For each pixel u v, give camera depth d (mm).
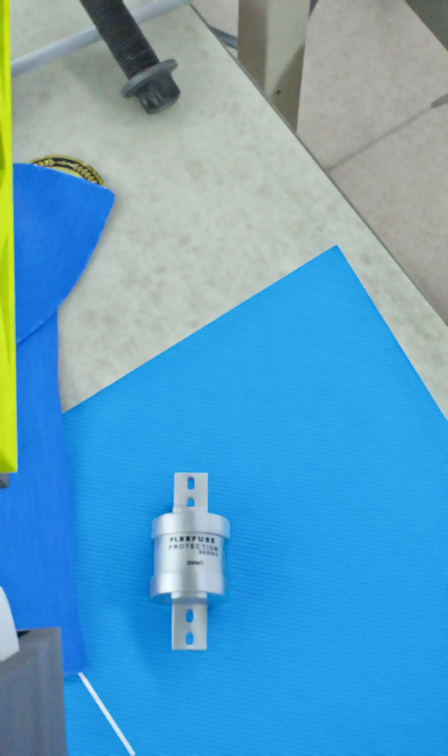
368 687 567
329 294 623
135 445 600
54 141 649
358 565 583
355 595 579
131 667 569
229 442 600
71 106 655
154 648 572
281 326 618
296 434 602
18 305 607
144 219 636
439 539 587
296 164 645
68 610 569
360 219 636
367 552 585
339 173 1488
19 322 609
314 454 599
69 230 629
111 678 568
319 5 1556
